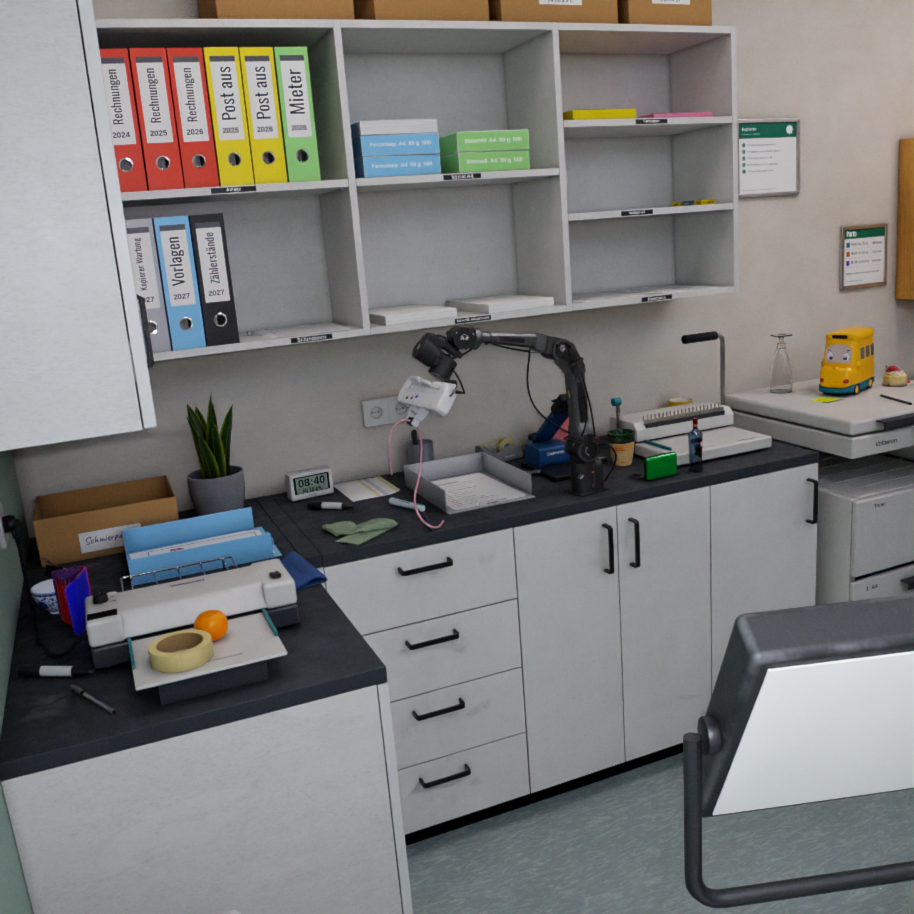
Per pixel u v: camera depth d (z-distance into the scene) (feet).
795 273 10.915
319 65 7.800
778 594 9.056
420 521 7.720
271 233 8.394
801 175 10.669
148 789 4.751
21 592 6.777
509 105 8.975
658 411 9.665
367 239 8.759
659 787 8.701
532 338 7.638
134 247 7.041
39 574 7.124
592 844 7.972
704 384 10.702
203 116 7.049
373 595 7.315
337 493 8.773
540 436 9.021
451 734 7.864
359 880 5.371
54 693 5.121
